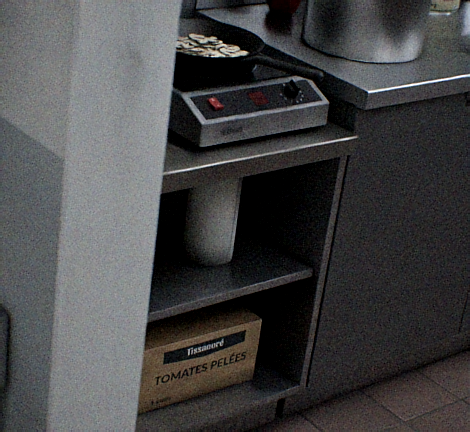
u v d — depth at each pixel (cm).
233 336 269.6
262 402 274.4
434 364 324.8
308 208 266.0
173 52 126.4
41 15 122.9
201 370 268.0
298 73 233.1
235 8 293.2
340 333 281.7
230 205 258.3
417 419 300.0
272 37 274.9
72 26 118.7
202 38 260.8
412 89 256.5
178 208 288.4
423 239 286.2
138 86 125.5
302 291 273.2
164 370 260.9
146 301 139.8
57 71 122.6
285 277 263.7
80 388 139.2
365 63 265.3
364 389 309.7
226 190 255.9
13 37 128.3
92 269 132.4
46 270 132.6
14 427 146.7
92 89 121.9
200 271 260.9
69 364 136.4
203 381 270.1
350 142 251.3
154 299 247.6
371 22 261.5
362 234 270.8
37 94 126.6
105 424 144.4
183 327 265.7
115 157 127.6
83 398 140.2
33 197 131.7
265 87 245.7
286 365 283.0
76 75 120.0
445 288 301.0
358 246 271.8
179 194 295.7
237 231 280.8
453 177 283.0
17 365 142.7
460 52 281.5
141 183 131.5
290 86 246.0
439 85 261.6
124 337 140.1
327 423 294.0
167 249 268.5
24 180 132.5
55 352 134.7
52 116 125.1
